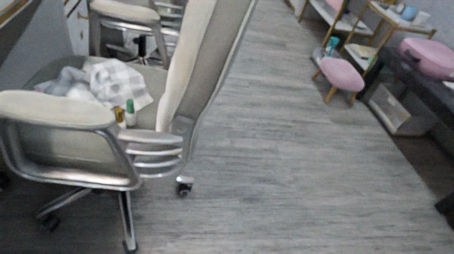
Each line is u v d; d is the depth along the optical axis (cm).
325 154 154.0
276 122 166.0
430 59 156.7
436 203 140.2
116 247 95.6
